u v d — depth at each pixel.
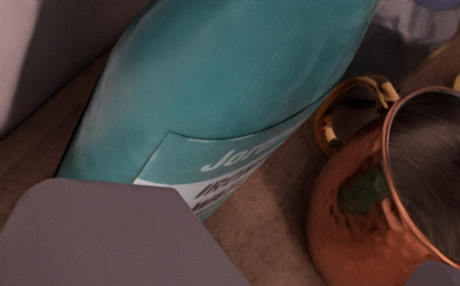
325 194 0.327
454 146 0.362
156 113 0.188
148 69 0.185
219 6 0.171
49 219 0.063
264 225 0.354
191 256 0.066
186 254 0.066
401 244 0.290
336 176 0.321
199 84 0.181
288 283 0.346
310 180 0.381
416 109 0.342
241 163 0.227
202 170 0.213
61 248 0.059
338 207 0.314
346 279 0.324
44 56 0.279
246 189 0.359
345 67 0.222
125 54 0.190
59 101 0.332
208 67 0.178
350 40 0.198
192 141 0.195
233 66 0.178
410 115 0.349
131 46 0.189
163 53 0.181
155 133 0.193
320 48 0.185
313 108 0.227
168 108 0.186
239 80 0.181
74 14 0.273
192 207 0.249
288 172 0.376
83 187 0.071
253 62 0.178
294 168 0.379
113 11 0.317
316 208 0.333
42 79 0.300
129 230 0.066
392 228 0.290
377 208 0.294
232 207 0.350
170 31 0.180
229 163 0.218
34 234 0.060
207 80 0.180
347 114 0.416
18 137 0.315
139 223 0.068
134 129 0.195
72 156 0.235
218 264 0.066
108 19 0.320
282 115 0.207
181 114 0.187
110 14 0.317
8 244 0.059
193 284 0.061
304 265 0.355
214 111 0.187
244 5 0.169
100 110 0.205
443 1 0.350
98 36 0.326
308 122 0.399
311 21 0.174
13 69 0.259
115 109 0.197
